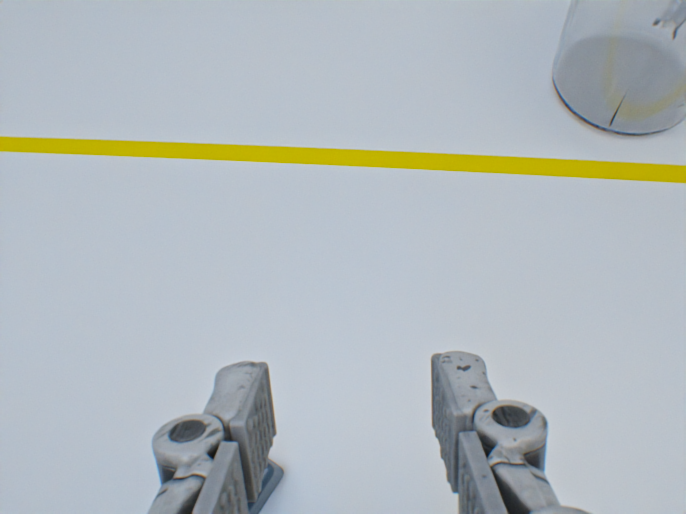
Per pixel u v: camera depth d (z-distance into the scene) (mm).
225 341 344
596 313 330
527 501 93
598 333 325
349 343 336
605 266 341
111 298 363
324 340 339
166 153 407
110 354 347
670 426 301
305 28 445
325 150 395
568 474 296
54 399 339
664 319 325
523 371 320
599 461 297
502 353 326
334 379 328
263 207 381
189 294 359
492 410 116
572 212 358
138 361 344
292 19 451
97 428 329
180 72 439
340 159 391
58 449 326
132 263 372
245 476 123
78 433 329
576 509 88
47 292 369
